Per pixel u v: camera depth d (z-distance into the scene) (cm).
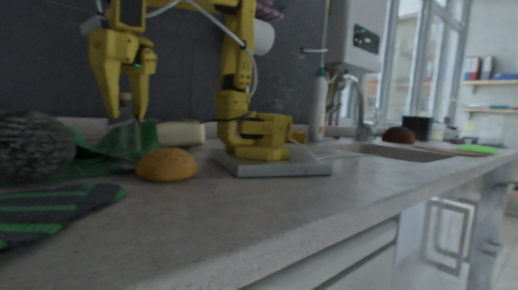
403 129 118.7
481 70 345.6
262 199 30.6
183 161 35.2
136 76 36.9
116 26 31.6
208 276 17.6
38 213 20.5
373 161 63.8
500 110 318.0
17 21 55.4
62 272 15.4
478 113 348.6
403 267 47.8
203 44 83.0
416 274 53.2
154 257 17.6
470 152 93.6
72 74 62.5
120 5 31.2
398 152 101.6
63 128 31.2
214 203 28.2
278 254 21.9
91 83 65.1
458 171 58.7
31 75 57.8
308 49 112.2
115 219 22.7
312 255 29.5
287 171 42.2
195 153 57.2
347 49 130.2
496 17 334.2
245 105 43.5
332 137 126.3
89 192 27.3
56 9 59.2
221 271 18.2
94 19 37.9
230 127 43.1
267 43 86.0
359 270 34.6
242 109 43.2
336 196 33.8
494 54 336.3
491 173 96.1
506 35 328.1
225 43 44.9
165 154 34.9
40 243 18.2
